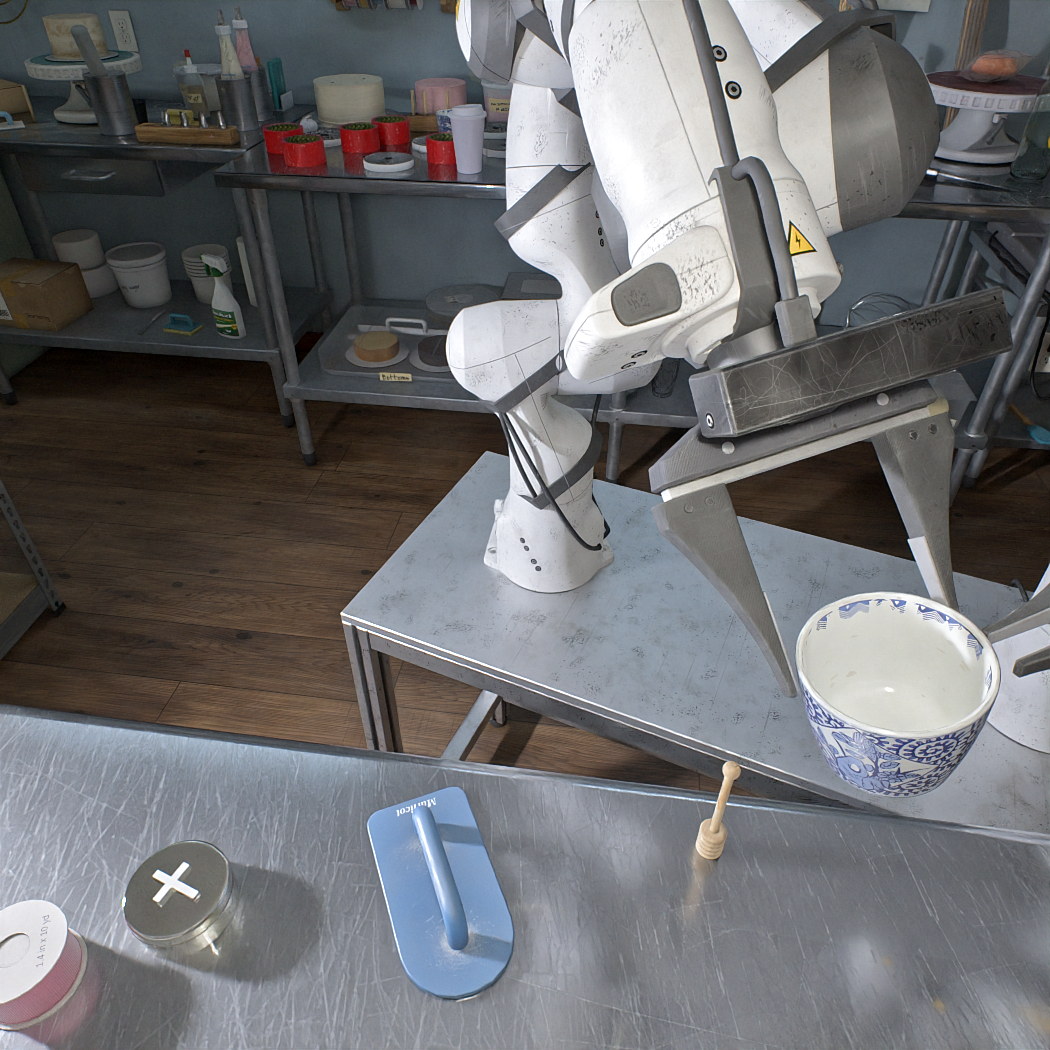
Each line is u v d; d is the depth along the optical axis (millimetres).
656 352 398
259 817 630
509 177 846
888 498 2457
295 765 668
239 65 2256
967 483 2483
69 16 2330
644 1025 515
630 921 567
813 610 1060
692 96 345
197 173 2460
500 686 999
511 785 653
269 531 2324
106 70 2266
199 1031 511
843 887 587
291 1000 526
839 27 416
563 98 768
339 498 2452
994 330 308
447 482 2520
